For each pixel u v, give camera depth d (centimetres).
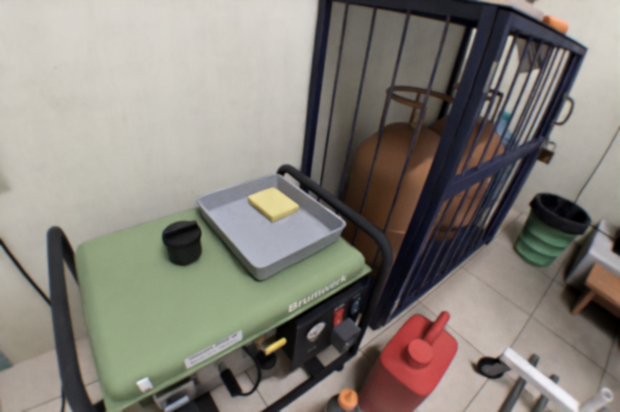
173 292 46.9
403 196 77.0
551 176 139.2
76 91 48.7
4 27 36.9
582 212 110.3
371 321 88.0
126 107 55.6
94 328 40.1
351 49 82.2
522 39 97.3
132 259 51.5
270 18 63.8
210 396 64.7
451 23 98.5
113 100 53.5
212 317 44.0
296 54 72.7
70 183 55.8
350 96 91.8
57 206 56.2
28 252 56.4
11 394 58.9
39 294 62.1
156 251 53.8
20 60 40.8
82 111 51.0
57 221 57.6
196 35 56.6
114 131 56.5
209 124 68.5
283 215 64.8
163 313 43.5
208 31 57.5
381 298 81.4
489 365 75.2
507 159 76.0
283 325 60.6
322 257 57.1
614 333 90.4
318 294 52.9
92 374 68.2
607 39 102.5
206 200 63.2
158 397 45.8
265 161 84.7
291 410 68.0
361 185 83.9
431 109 125.3
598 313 98.5
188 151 68.8
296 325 55.2
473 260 119.1
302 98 81.0
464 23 102.9
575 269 107.3
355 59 85.1
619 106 107.0
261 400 69.3
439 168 56.6
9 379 61.7
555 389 62.6
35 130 47.4
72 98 48.9
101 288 45.6
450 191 59.4
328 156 100.2
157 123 61.0
